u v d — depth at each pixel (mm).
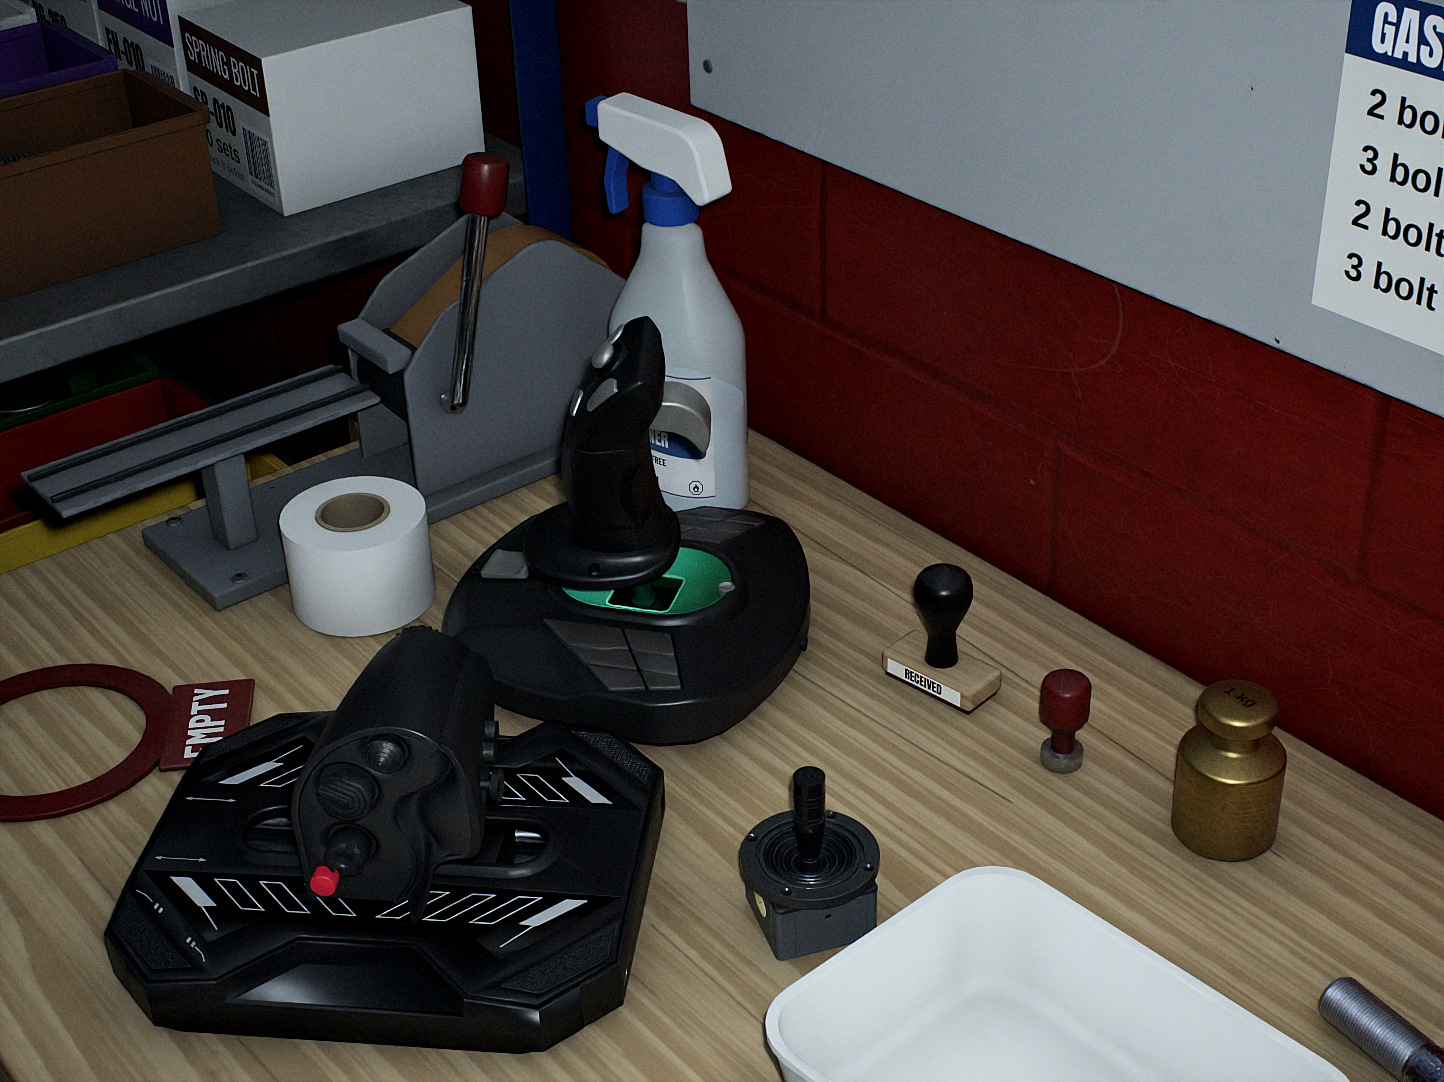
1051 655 1160
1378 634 1029
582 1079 902
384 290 1306
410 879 938
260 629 1207
